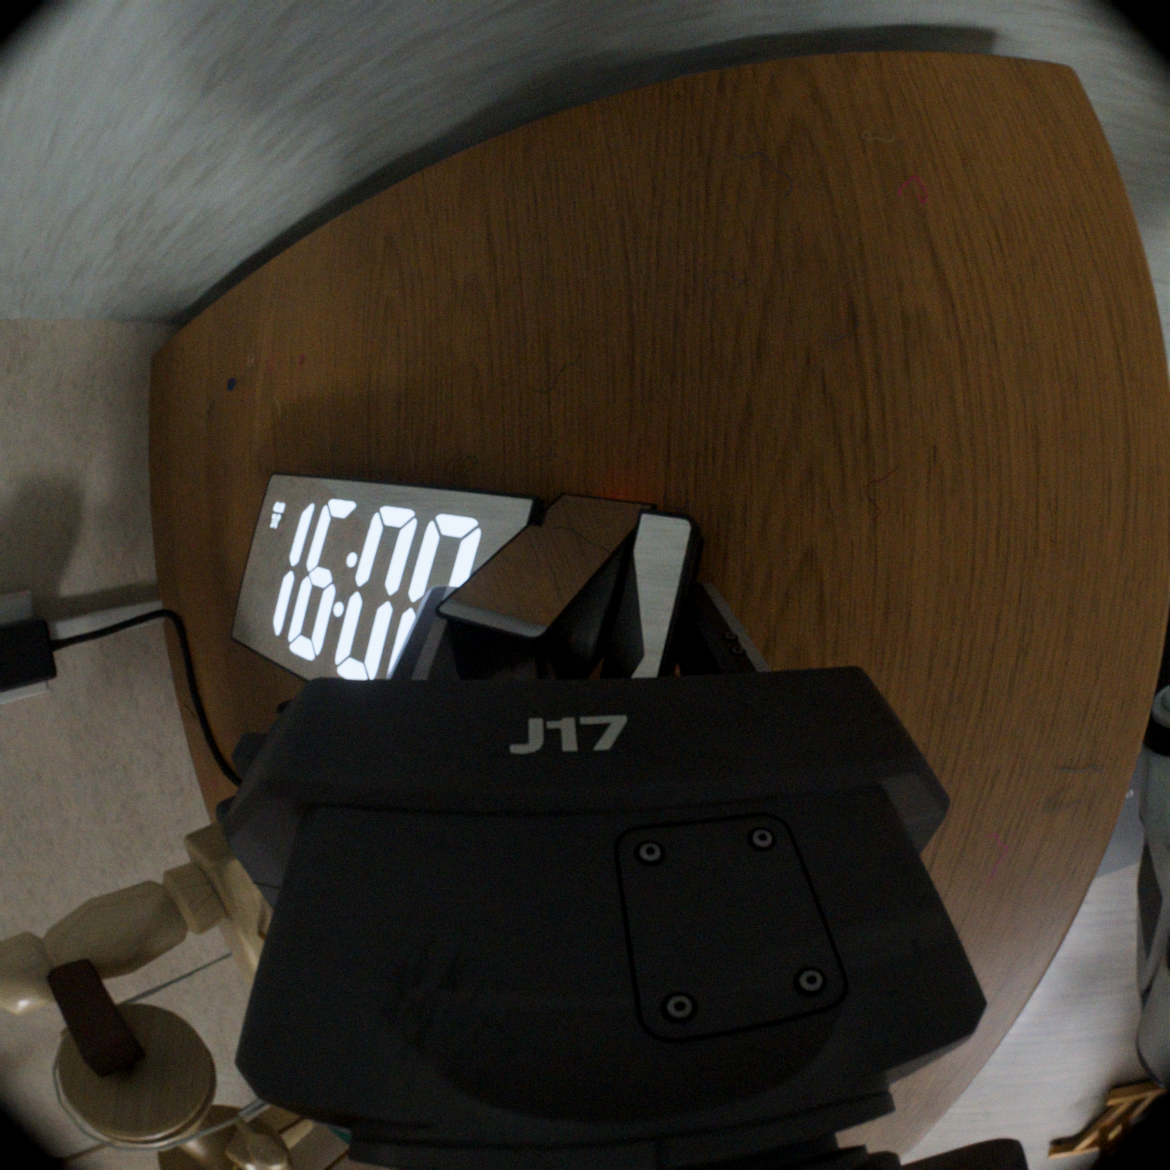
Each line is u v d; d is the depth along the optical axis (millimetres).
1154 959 198
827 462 139
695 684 84
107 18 60
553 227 166
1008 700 120
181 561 349
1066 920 108
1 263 166
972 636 124
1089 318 92
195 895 199
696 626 130
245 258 294
